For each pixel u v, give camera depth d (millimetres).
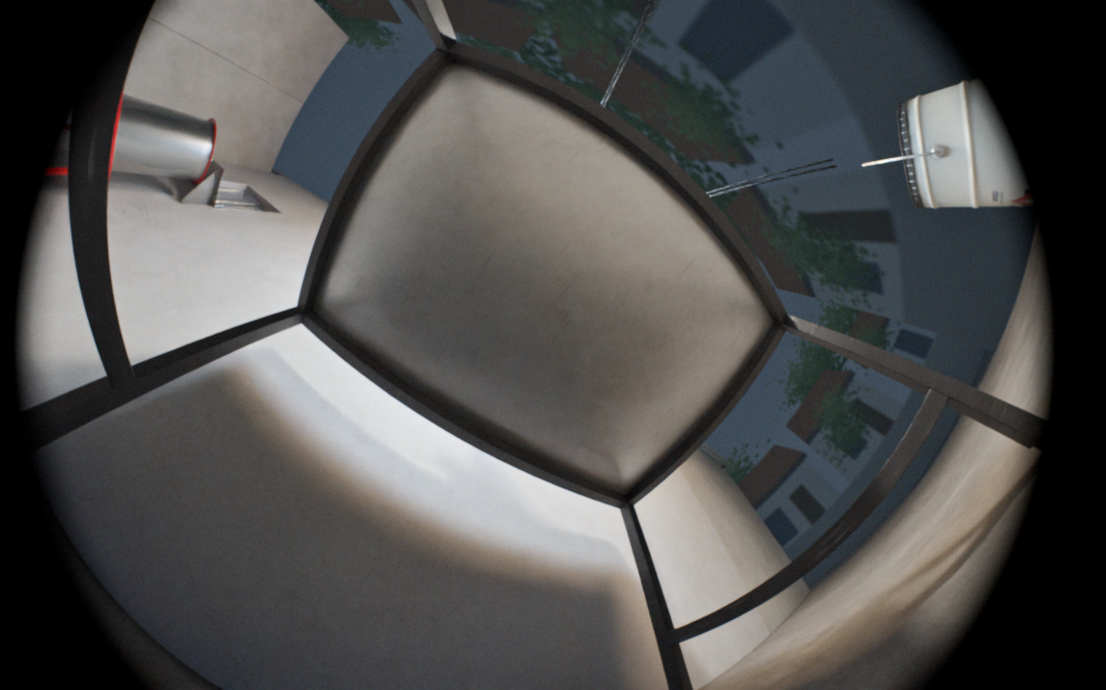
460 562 436
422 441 702
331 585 218
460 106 392
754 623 470
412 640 215
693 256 510
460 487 646
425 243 503
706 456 3225
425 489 565
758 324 564
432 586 344
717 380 620
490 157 443
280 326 427
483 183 463
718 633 416
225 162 846
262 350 465
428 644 222
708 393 634
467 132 418
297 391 491
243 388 349
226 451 230
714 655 316
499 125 415
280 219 1020
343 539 312
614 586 558
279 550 197
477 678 193
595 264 523
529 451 685
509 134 424
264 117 929
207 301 351
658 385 620
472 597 366
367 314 553
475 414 643
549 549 608
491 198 475
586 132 421
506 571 474
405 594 295
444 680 168
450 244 506
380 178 443
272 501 254
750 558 1076
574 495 909
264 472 279
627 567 661
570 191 471
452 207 479
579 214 488
